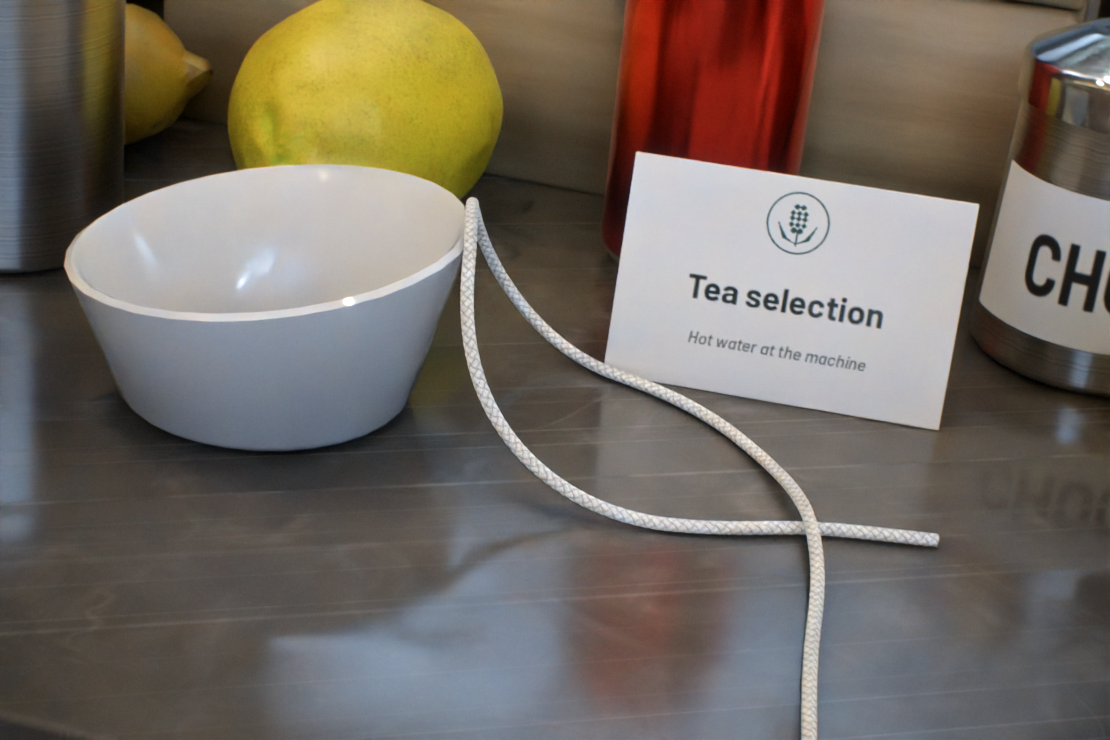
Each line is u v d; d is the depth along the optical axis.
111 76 0.565
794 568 0.460
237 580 0.434
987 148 0.622
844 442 0.519
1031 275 0.553
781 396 0.536
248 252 0.544
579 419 0.518
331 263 0.543
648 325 0.539
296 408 0.477
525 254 0.615
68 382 0.512
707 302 0.536
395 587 0.437
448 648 0.418
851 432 0.525
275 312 0.456
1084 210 0.538
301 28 0.582
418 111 0.576
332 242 0.542
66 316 0.547
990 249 0.572
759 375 0.536
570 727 0.397
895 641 0.436
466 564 0.449
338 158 0.569
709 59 0.565
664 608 0.439
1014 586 0.461
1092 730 0.412
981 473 0.510
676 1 0.563
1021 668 0.430
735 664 0.422
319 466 0.483
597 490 0.485
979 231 0.633
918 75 0.619
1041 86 0.540
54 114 0.552
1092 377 0.553
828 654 0.429
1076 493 0.505
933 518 0.487
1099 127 0.527
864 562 0.465
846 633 0.437
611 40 0.644
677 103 0.573
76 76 0.552
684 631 0.432
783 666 0.423
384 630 0.422
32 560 0.434
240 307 0.544
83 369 0.519
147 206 0.528
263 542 0.450
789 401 0.536
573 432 0.511
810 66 0.581
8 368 0.516
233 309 0.544
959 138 0.623
